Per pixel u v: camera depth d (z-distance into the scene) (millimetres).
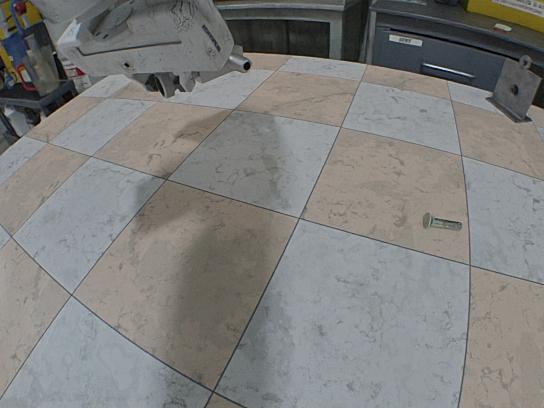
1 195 445
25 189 448
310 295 280
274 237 335
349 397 206
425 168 398
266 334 255
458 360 211
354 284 284
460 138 448
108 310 276
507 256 279
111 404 204
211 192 396
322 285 287
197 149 472
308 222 346
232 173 420
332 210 357
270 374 227
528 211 321
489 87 671
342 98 562
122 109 628
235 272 305
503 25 643
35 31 1481
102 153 498
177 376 228
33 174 481
